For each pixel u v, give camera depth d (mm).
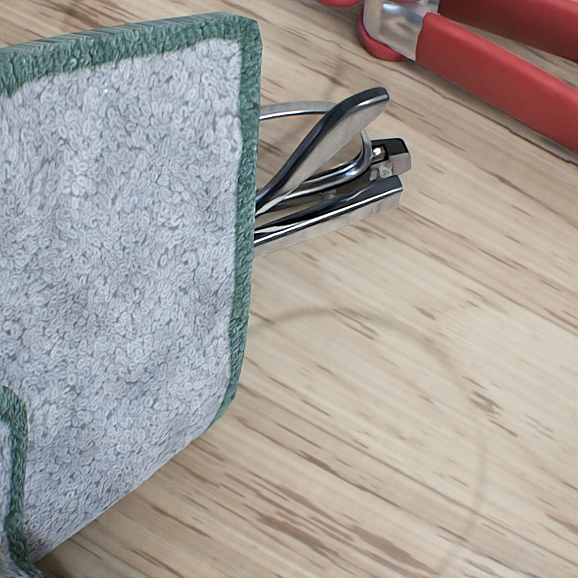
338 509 182
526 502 179
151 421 166
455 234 198
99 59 132
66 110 129
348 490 183
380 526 180
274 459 186
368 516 181
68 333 145
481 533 178
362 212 190
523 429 184
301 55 214
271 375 191
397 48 203
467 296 194
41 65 122
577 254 195
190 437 178
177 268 160
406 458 184
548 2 188
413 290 195
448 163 204
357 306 195
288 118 210
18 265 129
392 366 190
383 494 182
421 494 182
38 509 155
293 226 186
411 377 189
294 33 217
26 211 127
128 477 168
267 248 189
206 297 167
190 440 179
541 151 203
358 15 211
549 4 188
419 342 192
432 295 194
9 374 138
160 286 158
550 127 192
